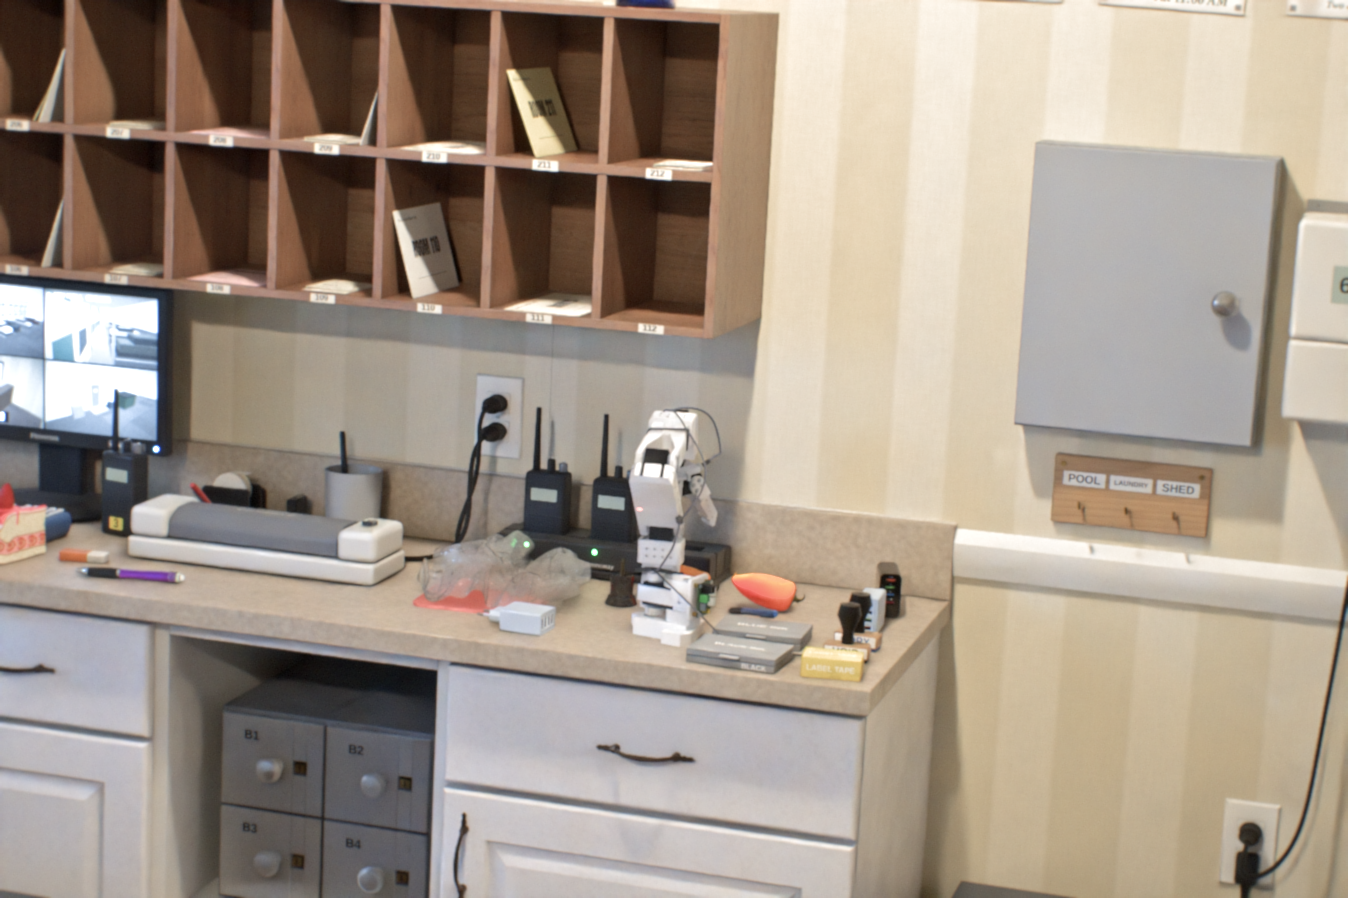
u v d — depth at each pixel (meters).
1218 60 3.288
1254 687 3.404
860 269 3.464
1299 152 3.278
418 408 3.678
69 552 3.445
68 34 3.477
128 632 3.332
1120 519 3.405
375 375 3.688
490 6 3.300
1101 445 3.410
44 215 3.743
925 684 3.443
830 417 3.508
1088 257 3.308
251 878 3.454
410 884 3.388
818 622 3.333
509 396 3.629
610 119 3.287
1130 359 3.314
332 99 3.564
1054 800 3.505
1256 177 3.233
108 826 3.387
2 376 3.707
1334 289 3.167
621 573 3.357
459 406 3.660
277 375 3.732
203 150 3.541
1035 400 3.357
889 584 3.365
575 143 3.541
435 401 3.669
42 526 3.469
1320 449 3.330
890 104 3.416
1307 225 3.164
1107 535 3.427
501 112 3.340
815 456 3.523
